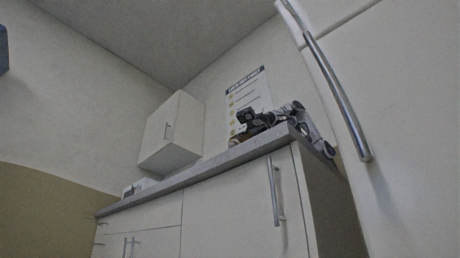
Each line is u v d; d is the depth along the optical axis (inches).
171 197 31.72
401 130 10.87
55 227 46.84
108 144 70.97
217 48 90.32
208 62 96.62
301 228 16.01
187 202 28.34
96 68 78.51
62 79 64.73
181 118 70.14
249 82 69.01
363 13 16.29
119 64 89.31
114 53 88.56
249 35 83.50
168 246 27.10
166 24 79.20
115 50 87.26
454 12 11.31
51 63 63.23
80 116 65.96
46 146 53.15
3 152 45.01
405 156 10.19
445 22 11.37
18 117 50.06
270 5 73.32
